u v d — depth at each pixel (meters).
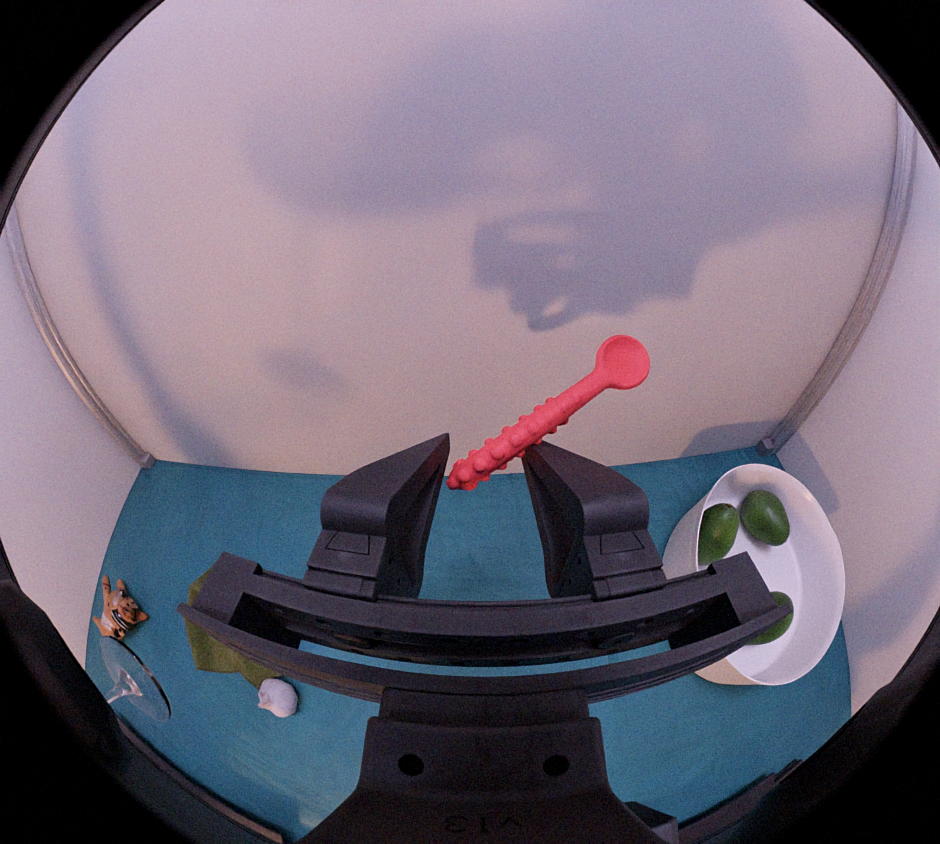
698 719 0.149
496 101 0.121
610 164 0.150
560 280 0.219
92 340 0.181
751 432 0.394
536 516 0.115
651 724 0.164
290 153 0.129
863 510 0.179
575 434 0.363
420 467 0.097
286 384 0.285
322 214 0.169
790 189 0.123
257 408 0.309
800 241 0.157
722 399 0.327
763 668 0.159
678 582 0.057
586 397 0.129
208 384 0.274
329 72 0.091
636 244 0.193
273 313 0.223
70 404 0.191
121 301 0.165
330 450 0.373
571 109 0.123
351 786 0.112
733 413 0.351
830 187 0.098
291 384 0.285
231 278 0.190
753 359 0.275
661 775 0.104
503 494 0.400
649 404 0.328
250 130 0.106
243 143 0.112
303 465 0.401
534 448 0.116
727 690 0.164
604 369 0.139
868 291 0.154
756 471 0.303
